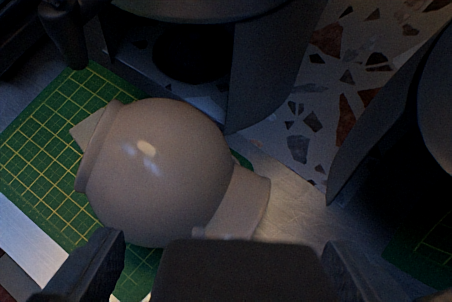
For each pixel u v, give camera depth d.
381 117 0.274
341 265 0.111
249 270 0.055
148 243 0.359
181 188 0.312
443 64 0.225
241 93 0.380
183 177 0.310
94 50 0.525
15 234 0.482
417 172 0.392
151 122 0.313
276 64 0.351
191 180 0.312
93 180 0.343
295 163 0.422
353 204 0.400
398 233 0.380
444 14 0.426
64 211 0.471
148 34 0.509
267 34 0.307
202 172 0.313
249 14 0.281
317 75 0.441
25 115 0.519
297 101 0.439
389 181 0.396
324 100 0.432
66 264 0.118
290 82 0.409
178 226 0.334
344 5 0.455
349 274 0.105
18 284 1.466
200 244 0.064
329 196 0.394
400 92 0.257
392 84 0.277
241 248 0.062
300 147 0.425
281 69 0.364
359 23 0.445
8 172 0.503
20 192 0.491
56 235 0.466
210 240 0.065
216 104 0.461
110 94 0.497
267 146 0.434
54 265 0.461
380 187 0.397
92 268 0.116
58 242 0.463
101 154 0.331
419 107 0.232
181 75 0.479
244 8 0.273
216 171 0.320
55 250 0.465
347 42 0.443
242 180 0.342
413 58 0.268
